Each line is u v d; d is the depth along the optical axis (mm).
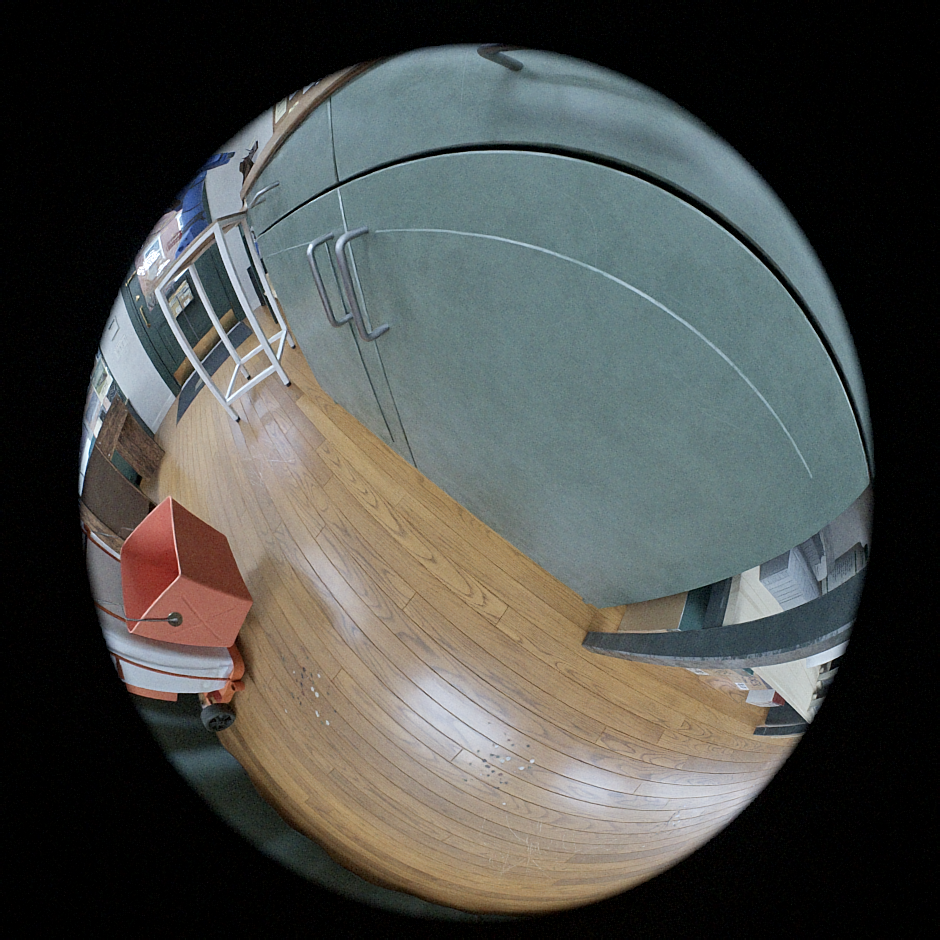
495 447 302
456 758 394
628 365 128
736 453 100
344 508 666
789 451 62
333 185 117
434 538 636
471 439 326
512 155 65
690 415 116
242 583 417
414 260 164
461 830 268
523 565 609
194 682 197
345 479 705
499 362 201
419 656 511
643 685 451
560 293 124
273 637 488
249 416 845
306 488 691
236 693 367
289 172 93
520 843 231
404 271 179
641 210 58
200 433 832
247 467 726
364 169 97
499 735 425
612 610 551
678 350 97
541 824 270
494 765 385
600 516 254
